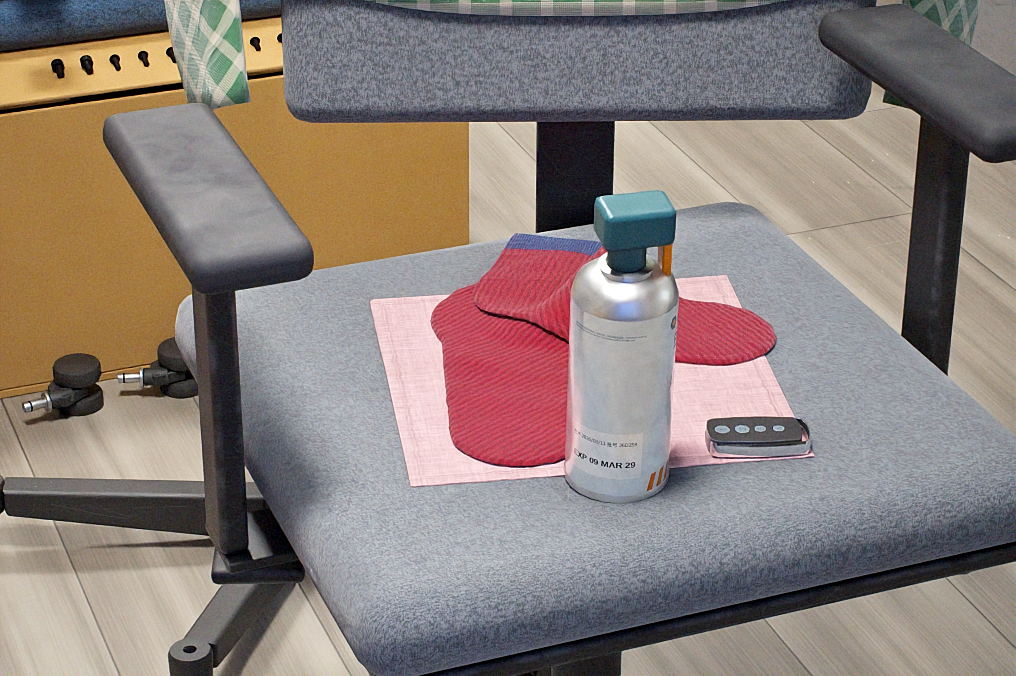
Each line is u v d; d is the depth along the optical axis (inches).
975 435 63.64
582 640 59.66
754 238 73.95
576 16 71.14
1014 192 121.65
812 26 71.43
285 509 61.99
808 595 61.55
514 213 119.30
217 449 62.33
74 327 102.80
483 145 126.50
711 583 59.61
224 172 60.09
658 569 59.02
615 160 124.90
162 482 92.38
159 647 87.36
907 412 64.69
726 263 72.45
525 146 126.41
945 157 66.85
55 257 101.06
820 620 89.00
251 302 70.12
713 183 122.47
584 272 58.69
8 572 91.55
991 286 112.59
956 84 65.27
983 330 108.80
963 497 61.75
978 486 61.96
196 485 92.34
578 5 70.83
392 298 70.28
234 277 56.28
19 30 101.29
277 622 88.75
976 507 61.89
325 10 70.89
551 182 75.21
